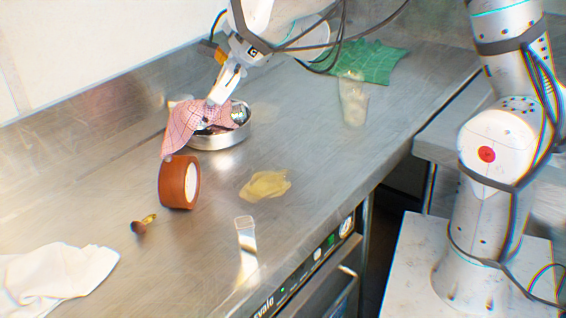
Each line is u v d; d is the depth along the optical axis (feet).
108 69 4.025
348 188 3.483
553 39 4.915
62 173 3.761
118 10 3.920
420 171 6.810
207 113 3.841
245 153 3.963
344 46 5.677
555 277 3.888
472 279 3.060
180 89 4.637
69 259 3.005
